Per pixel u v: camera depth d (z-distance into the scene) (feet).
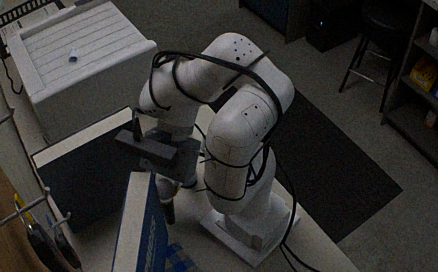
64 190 3.080
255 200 3.037
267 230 3.202
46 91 3.503
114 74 3.788
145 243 2.580
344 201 7.116
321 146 7.838
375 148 7.850
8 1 5.884
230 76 2.278
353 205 7.069
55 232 1.596
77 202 3.264
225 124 2.106
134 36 4.084
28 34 4.137
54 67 3.840
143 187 2.693
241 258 3.346
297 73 9.096
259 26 10.121
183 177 3.017
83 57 3.912
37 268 1.156
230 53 2.218
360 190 7.248
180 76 2.498
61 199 3.124
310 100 8.607
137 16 10.461
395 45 7.315
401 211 7.006
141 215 2.570
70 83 3.565
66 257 1.577
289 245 3.450
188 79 2.515
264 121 2.171
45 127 3.694
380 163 7.637
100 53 3.939
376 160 7.680
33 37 4.157
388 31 7.000
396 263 6.416
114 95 3.959
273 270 3.319
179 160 2.992
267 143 2.388
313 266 3.330
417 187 7.295
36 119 4.322
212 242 3.477
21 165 3.030
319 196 7.187
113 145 3.087
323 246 3.436
